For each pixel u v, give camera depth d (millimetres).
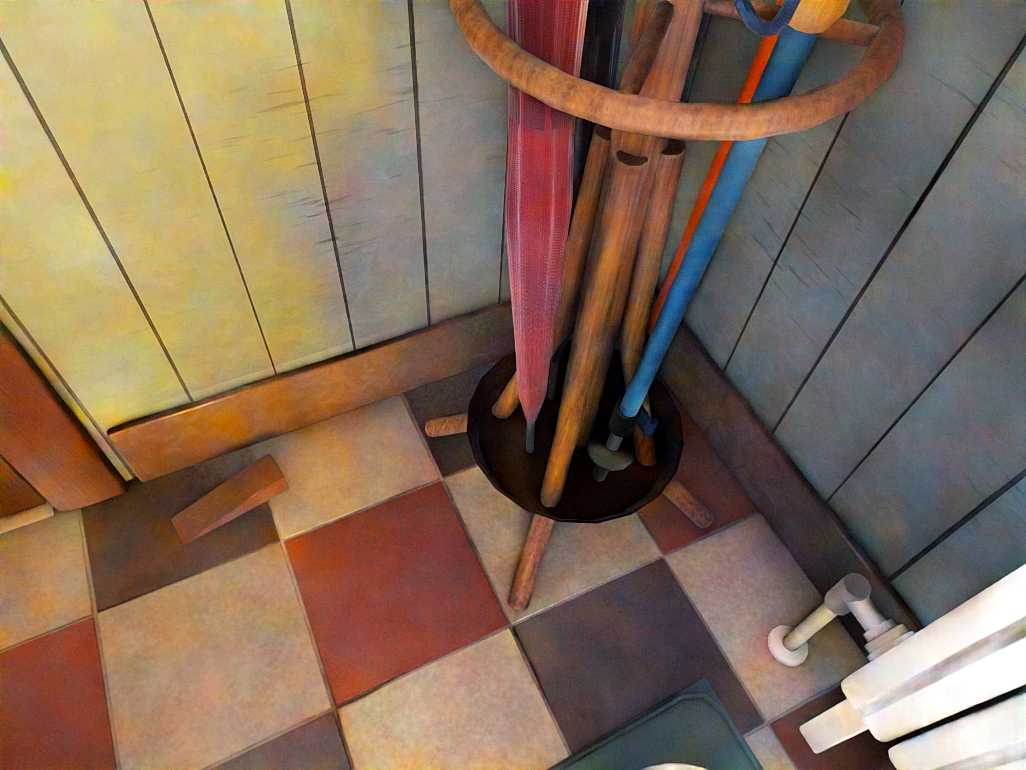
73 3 507
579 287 659
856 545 784
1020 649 480
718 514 918
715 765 752
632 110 371
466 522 895
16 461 784
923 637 557
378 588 843
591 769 744
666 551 886
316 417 953
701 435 983
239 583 839
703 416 966
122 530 869
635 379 641
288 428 945
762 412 866
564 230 539
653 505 920
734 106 371
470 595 843
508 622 830
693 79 789
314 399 923
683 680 801
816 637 836
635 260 611
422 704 774
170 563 849
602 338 656
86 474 841
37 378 711
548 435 850
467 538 883
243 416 889
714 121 370
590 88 376
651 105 370
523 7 401
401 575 853
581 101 377
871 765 763
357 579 848
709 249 494
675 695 789
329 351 885
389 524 888
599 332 642
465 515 900
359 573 852
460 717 769
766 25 347
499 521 897
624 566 872
